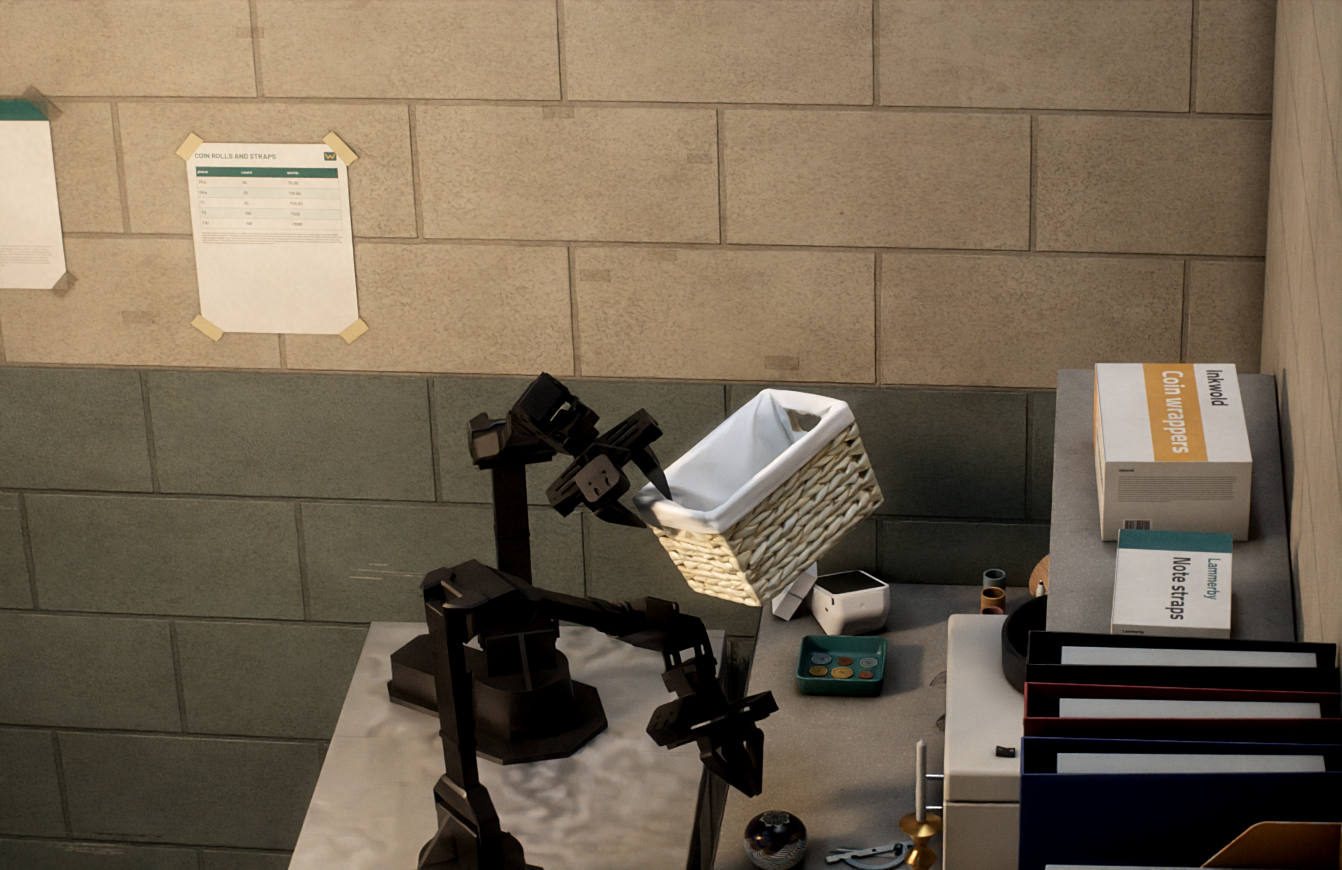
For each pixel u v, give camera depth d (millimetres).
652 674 4501
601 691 4467
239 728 4919
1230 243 4389
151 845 5037
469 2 4357
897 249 4448
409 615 4795
